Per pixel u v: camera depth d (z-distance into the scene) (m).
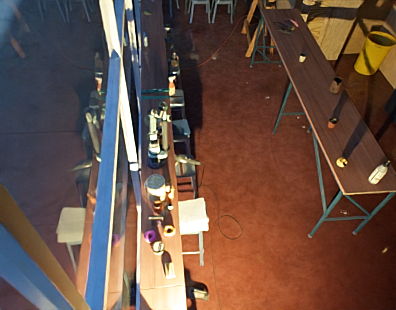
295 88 4.173
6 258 0.588
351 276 3.760
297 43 4.815
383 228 4.176
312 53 4.671
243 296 3.538
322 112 3.894
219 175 4.534
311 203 4.339
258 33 5.657
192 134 4.999
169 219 2.872
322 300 3.572
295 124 5.276
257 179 4.532
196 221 3.094
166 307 2.423
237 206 4.236
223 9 7.515
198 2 6.758
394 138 5.203
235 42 6.694
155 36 4.705
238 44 6.654
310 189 4.482
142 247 2.697
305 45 4.792
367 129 3.753
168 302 2.445
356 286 3.693
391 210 4.354
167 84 4.049
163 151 3.120
